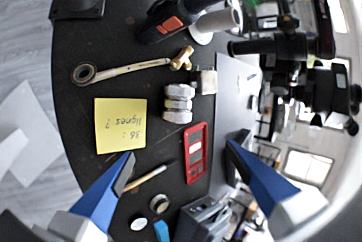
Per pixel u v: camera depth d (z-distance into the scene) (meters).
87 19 0.115
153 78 0.204
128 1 0.142
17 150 0.304
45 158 0.528
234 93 0.383
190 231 0.274
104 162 0.173
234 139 0.417
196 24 0.224
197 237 0.255
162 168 0.240
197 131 0.299
